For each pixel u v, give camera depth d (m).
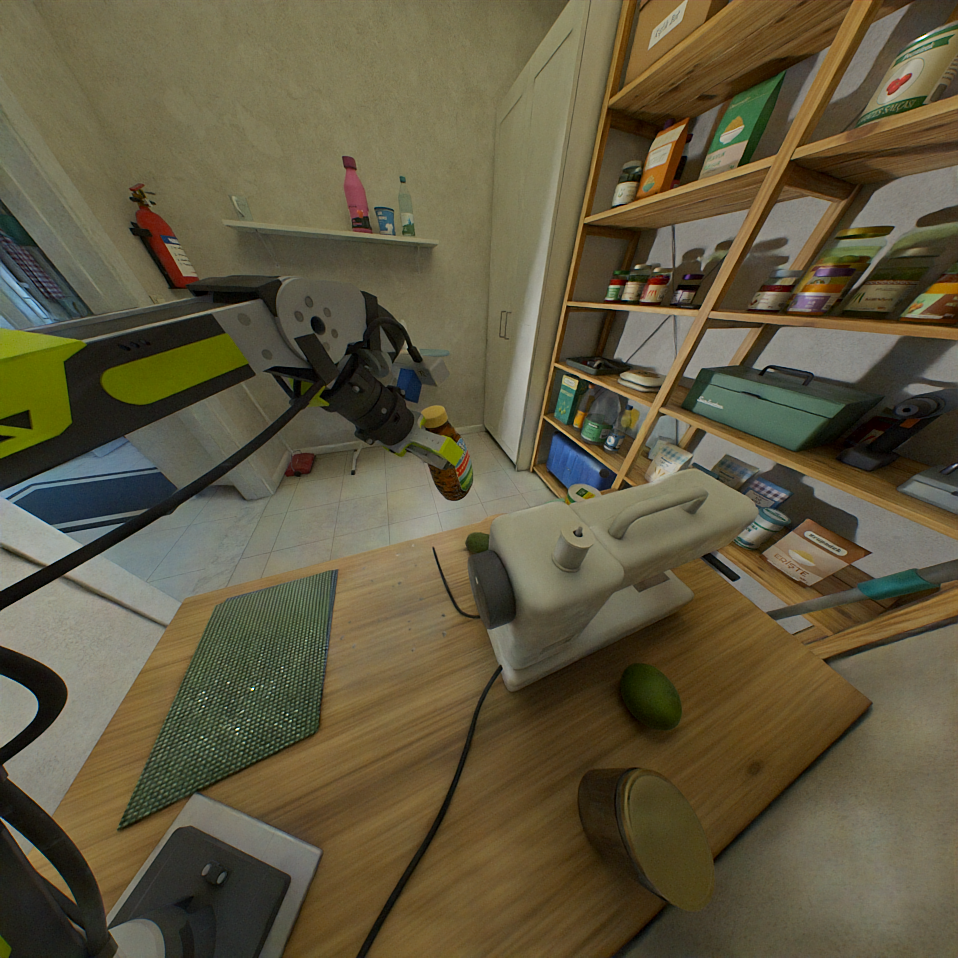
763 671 0.399
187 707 0.342
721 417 0.830
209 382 0.127
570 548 0.209
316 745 0.321
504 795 0.293
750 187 0.710
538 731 0.337
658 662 0.405
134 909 0.222
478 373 2.266
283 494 1.759
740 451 1.029
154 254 1.167
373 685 0.371
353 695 0.361
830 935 0.167
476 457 2.225
